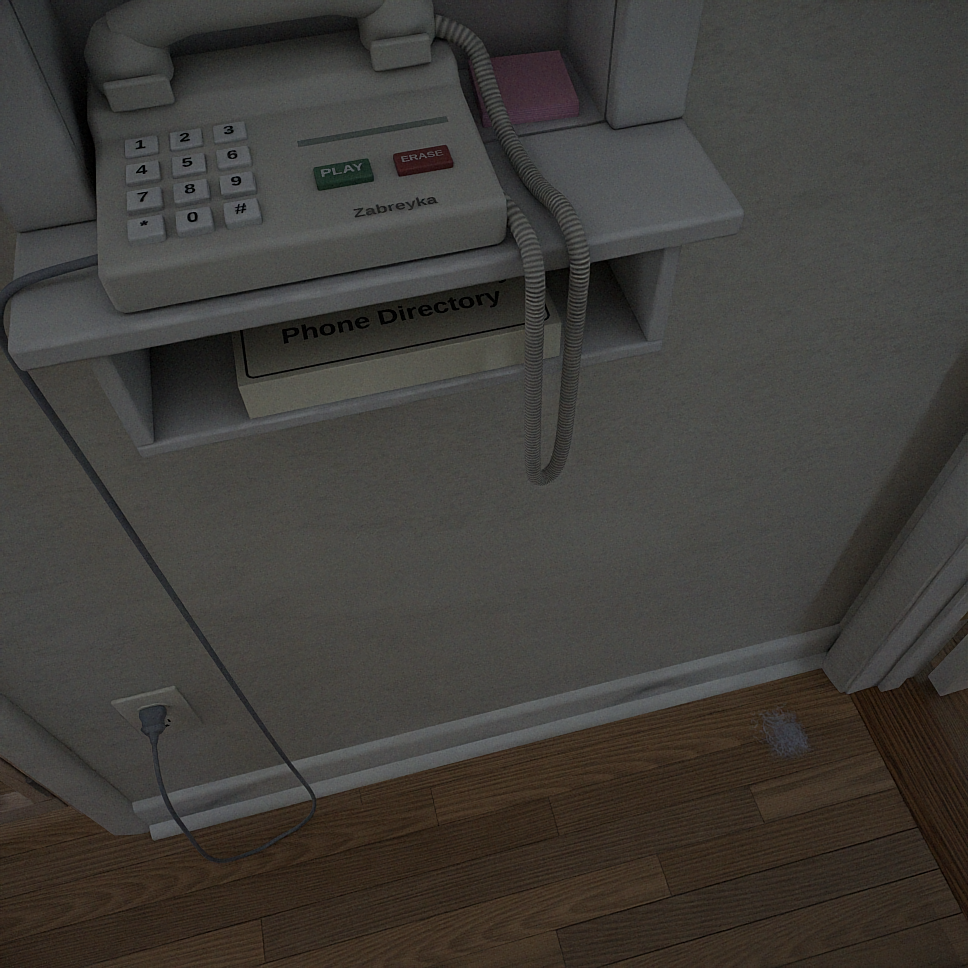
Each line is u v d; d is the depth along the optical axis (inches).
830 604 50.84
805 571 46.30
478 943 47.40
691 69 20.64
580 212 19.73
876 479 40.11
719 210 19.65
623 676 51.87
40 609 32.21
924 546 42.63
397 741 50.29
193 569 32.58
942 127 24.60
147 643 35.90
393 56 19.68
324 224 17.87
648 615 45.85
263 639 37.97
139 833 51.00
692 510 38.23
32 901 49.19
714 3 20.05
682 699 54.41
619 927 47.67
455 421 29.52
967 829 49.86
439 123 19.61
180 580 32.93
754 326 29.42
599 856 49.74
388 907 48.52
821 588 48.64
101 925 48.40
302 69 20.04
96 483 23.88
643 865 49.42
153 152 19.13
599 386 29.92
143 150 19.14
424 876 49.38
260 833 50.93
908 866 49.06
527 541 36.89
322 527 32.47
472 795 51.85
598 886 48.85
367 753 50.18
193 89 19.68
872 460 38.62
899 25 21.69
